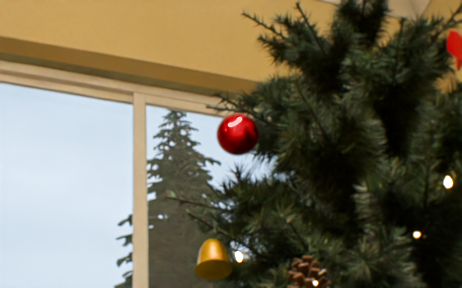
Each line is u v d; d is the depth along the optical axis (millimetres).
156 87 2794
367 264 1104
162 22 2846
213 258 1251
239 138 1474
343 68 1625
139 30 2797
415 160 1462
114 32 2763
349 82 1515
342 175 1435
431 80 1514
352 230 1501
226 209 1535
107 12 2812
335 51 1605
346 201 1473
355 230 1497
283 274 1174
